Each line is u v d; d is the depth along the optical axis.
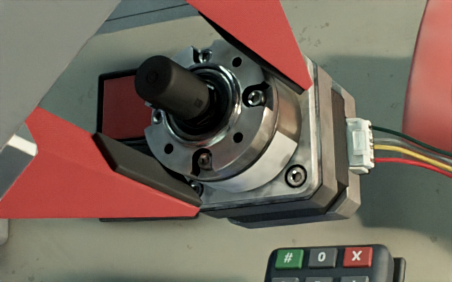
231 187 0.191
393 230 0.507
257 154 0.179
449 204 0.492
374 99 0.531
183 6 1.748
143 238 0.602
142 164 0.174
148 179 0.169
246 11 0.149
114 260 0.612
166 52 0.623
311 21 0.565
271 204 0.198
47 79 0.113
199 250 0.576
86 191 0.158
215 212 0.208
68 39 0.110
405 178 0.510
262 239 0.553
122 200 0.167
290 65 0.168
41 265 0.648
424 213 0.499
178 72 0.164
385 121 0.524
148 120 0.603
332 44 0.553
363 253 0.426
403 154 0.389
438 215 0.494
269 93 0.180
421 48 0.355
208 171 0.182
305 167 0.190
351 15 0.550
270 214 0.212
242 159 0.177
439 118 0.360
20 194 0.148
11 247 0.668
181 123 0.184
